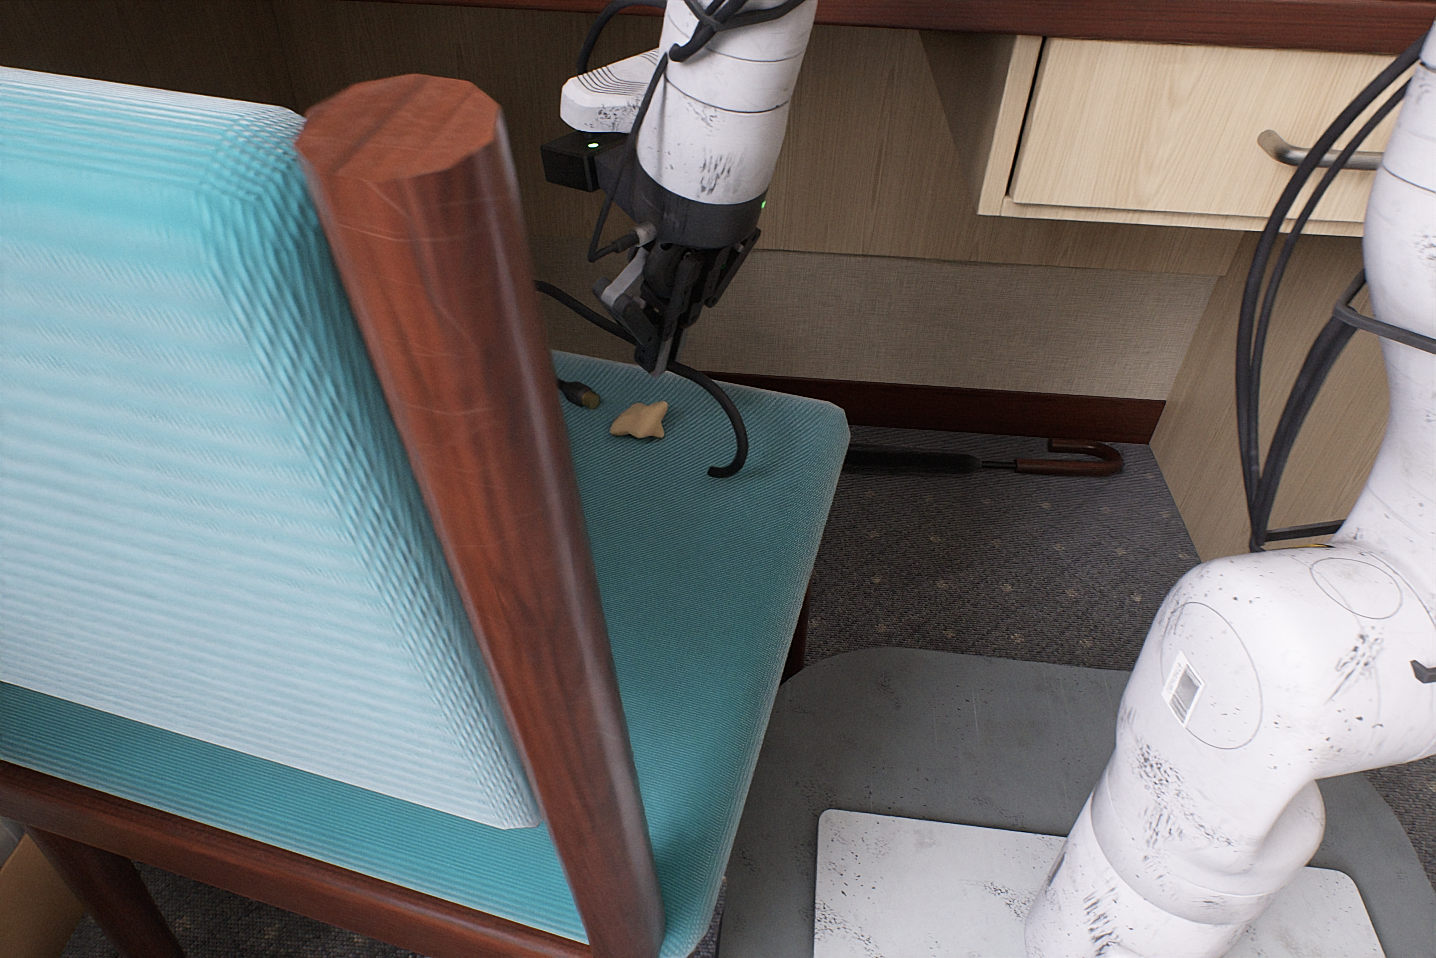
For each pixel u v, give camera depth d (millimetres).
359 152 125
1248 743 367
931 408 1454
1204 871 426
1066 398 1425
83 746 490
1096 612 1202
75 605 268
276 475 180
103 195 138
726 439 691
